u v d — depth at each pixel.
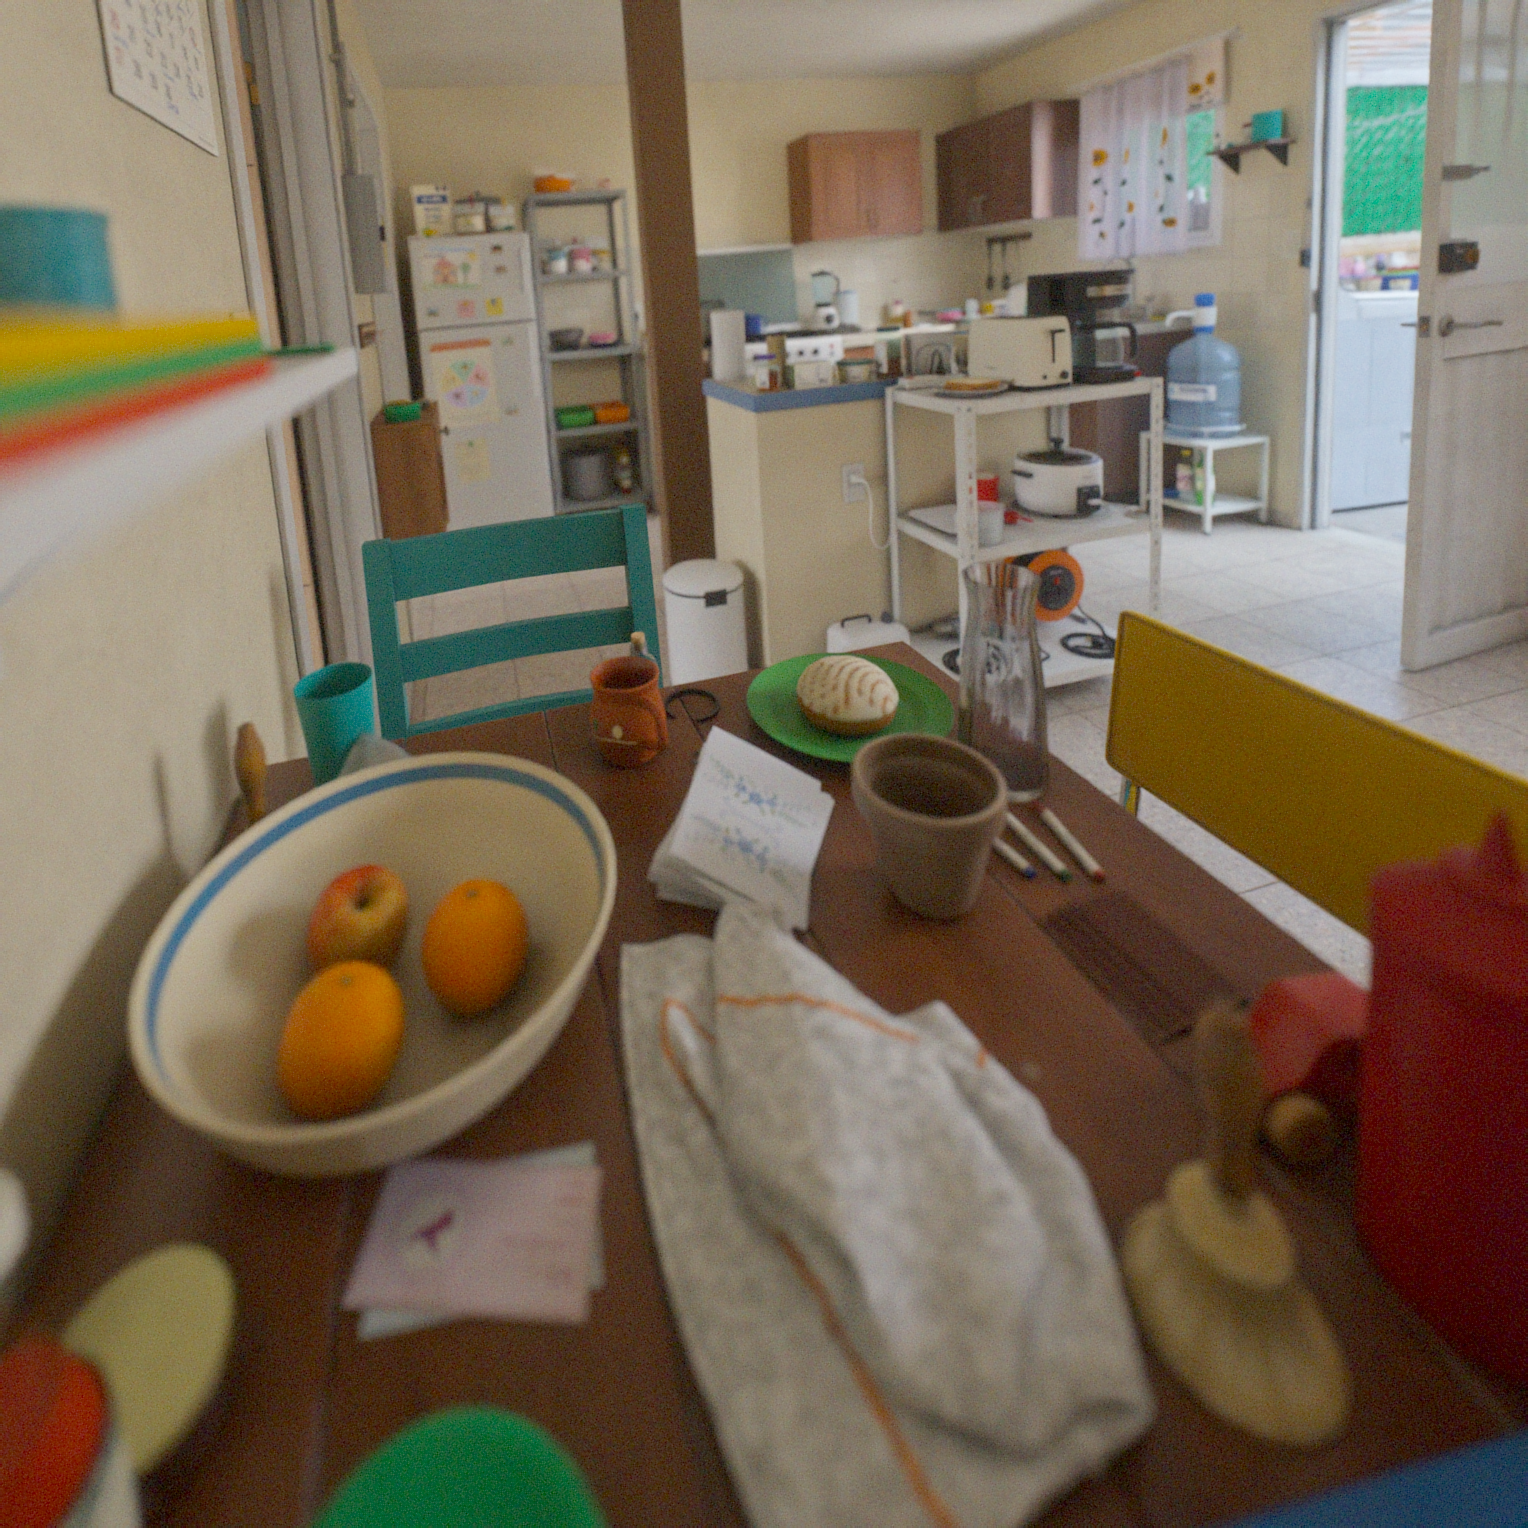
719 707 0.886
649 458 4.308
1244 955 0.530
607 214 4.481
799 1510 0.302
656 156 2.791
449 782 0.664
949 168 4.785
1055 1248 0.366
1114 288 2.002
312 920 0.544
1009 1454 0.308
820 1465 0.311
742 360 2.549
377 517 2.058
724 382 2.521
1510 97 2.024
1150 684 0.834
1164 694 0.817
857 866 0.637
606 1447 0.327
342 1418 0.342
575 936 0.535
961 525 1.968
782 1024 0.460
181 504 0.741
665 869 0.627
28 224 0.321
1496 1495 0.290
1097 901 0.576
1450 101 1.949
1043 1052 0.476
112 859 0.547
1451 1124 0.327
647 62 2.749
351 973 0.482
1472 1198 0.324
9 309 0.317
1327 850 0.665
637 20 2.726
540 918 0.572
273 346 1.900
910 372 2.324
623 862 0.663
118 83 0.683
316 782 0.760
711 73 4.359
